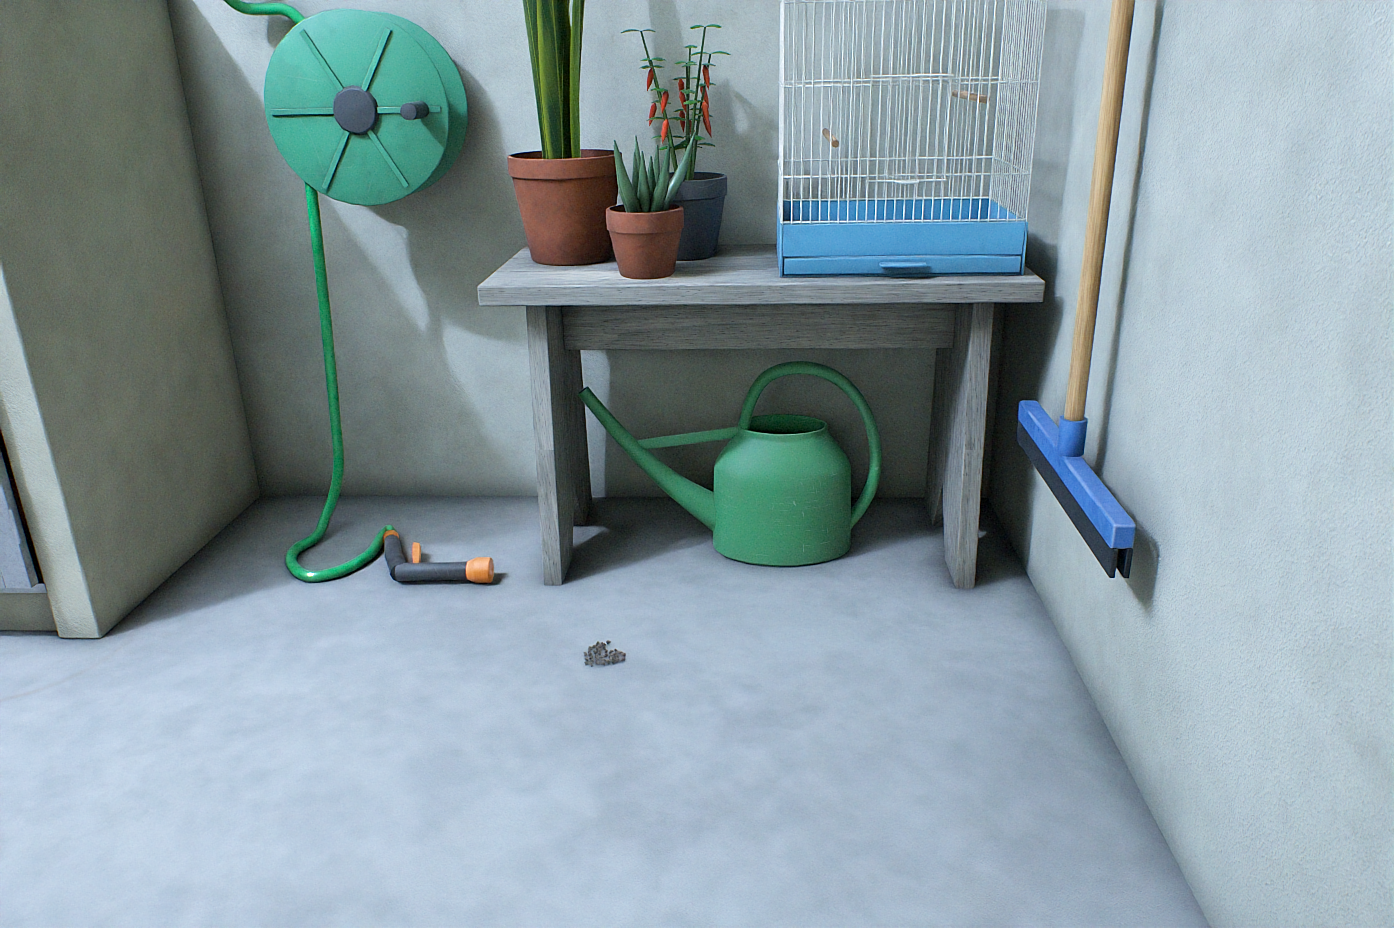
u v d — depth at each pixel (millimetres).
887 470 1784
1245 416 849
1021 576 1524
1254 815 833
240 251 1701
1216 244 902
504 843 1027
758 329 1509
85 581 1375
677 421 1771
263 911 951
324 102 1470
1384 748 661
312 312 1733
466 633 1403
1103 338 1196
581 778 1117
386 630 1415
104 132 1412
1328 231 726
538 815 1064
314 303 1727
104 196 1413
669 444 1575
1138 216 1087
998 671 1293
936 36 1529
